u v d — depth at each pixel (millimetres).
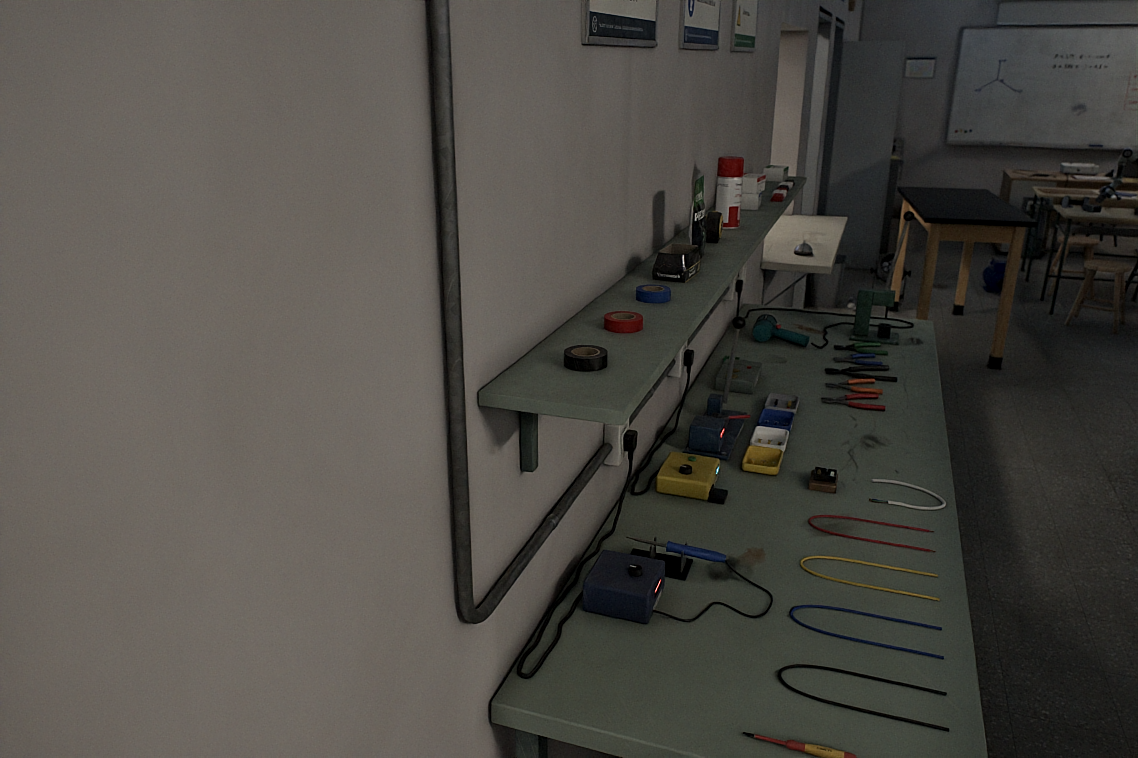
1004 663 2761
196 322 646
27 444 525
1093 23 9135
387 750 1016
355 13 787
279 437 755
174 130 604
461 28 979
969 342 5886
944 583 1600
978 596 3105
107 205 559
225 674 724
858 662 1390
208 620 697
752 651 1415
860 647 1425
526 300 1262
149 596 633
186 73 608
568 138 1348
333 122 775
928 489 1949
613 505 1878
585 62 1380
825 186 7712
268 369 730
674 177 2059
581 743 1267
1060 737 2461
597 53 1430
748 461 2073
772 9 3251
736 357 2752
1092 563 3311
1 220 493
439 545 1083
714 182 2552
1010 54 9506
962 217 5153
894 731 1248
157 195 597
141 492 615
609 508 1849
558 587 1573
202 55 620
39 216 515
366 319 864
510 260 1189
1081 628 2932
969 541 3459
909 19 9744
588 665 1381
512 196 1170
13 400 513
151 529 628
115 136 559
